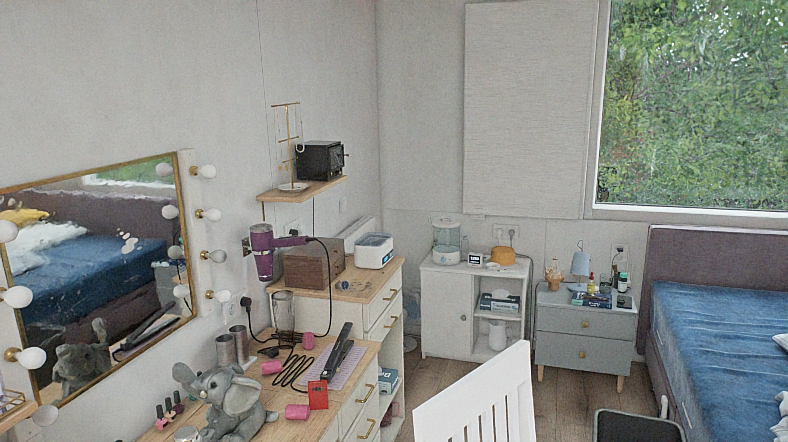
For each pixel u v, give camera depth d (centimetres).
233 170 187.3
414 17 309.2
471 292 310.7
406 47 315.1
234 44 183.6
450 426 120.6
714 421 177.2
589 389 297.5
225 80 179.9
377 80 325.2
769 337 229.7
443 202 333.7
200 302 170.9
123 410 145.0
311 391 158.2
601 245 311.7
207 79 170.8
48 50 117.9
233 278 191.2
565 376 310.5
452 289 312.6
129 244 142.4
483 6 293.0
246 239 196.7
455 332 319.5
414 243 346.2
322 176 223.9
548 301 289.7
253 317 205.6
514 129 305.5
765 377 200.1
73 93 124.5
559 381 305.7
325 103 256.3
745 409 181.9
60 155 122.3
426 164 330.4
